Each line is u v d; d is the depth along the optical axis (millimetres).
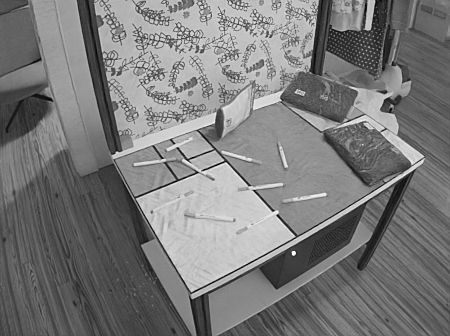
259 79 1310
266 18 1153
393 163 1019
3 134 2435
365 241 1437
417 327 1326
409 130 2463
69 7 1464
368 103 2343
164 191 985
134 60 994
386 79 2700
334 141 1112
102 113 997
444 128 2502
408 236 1722
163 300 1479
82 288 1502
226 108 1079
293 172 1044
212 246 845
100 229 1773
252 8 1098
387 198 1937
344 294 1489
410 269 1565
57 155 2232
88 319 1385
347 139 1107
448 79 3213
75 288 1499
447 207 1867
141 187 996
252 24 1139
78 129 1874
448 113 2682
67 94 1715
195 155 1103
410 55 3621
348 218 1237
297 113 1287
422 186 2007
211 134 1186
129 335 1343
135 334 1348
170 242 853
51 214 1839
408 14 1790
